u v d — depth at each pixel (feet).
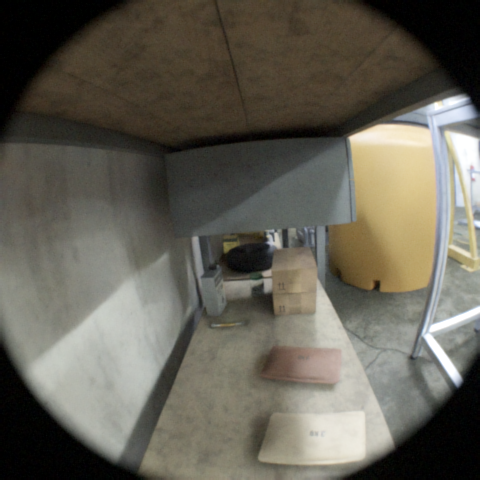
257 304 3.411
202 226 2.466
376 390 1.935
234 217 2.423
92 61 0.518
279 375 1.843
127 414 1.445
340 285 4.773
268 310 3.207
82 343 1.246
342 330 2.475
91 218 1.580
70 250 1.310
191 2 0.368
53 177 1.141
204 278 3.083
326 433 1.074
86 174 1.510
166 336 2.679
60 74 0.494
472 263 3.736
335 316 2.793
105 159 1.764
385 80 0.885
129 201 2.198
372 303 3.819
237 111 1.586
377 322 3.233
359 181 4.049
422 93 0.756
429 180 3.348
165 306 2.809
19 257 0.836
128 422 1.404
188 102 1.250
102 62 0.554
